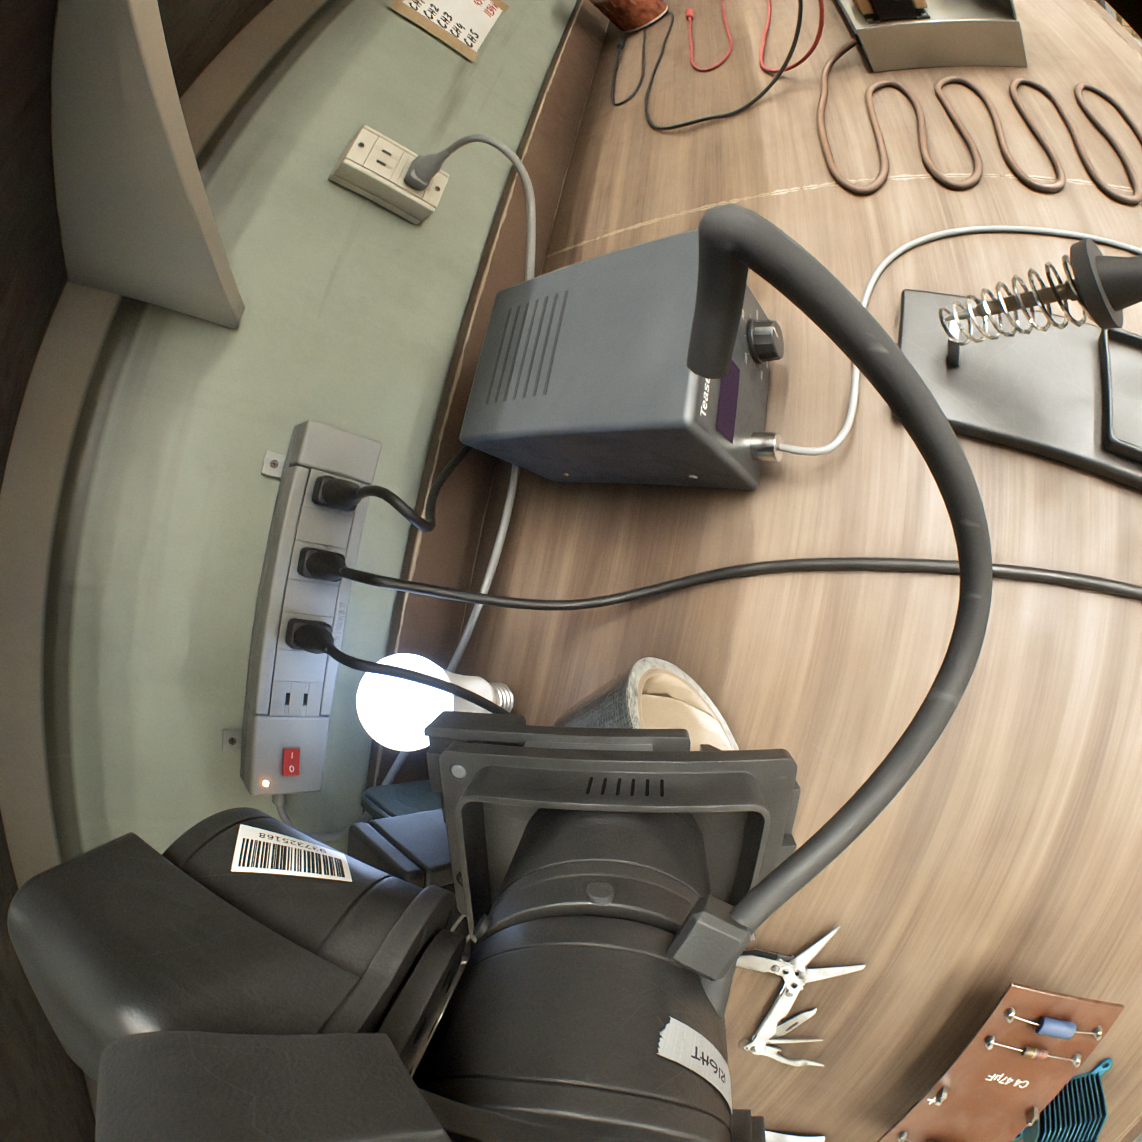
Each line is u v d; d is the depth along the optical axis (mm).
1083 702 113
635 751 137
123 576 237
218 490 272
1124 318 85
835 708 204
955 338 141
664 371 189
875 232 192
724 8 250
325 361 304
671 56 305
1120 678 99
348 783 371
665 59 311
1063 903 94
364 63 241
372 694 271
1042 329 96
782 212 236
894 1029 132
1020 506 145
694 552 272
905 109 155
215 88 179
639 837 106
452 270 356
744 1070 179
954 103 125
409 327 342
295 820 340
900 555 190
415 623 374
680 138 297
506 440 261
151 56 52
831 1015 160
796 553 229
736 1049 188
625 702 193
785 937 193
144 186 108
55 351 179
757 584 243
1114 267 50
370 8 216
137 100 65
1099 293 59
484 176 352
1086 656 115
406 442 362
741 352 209
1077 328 105
